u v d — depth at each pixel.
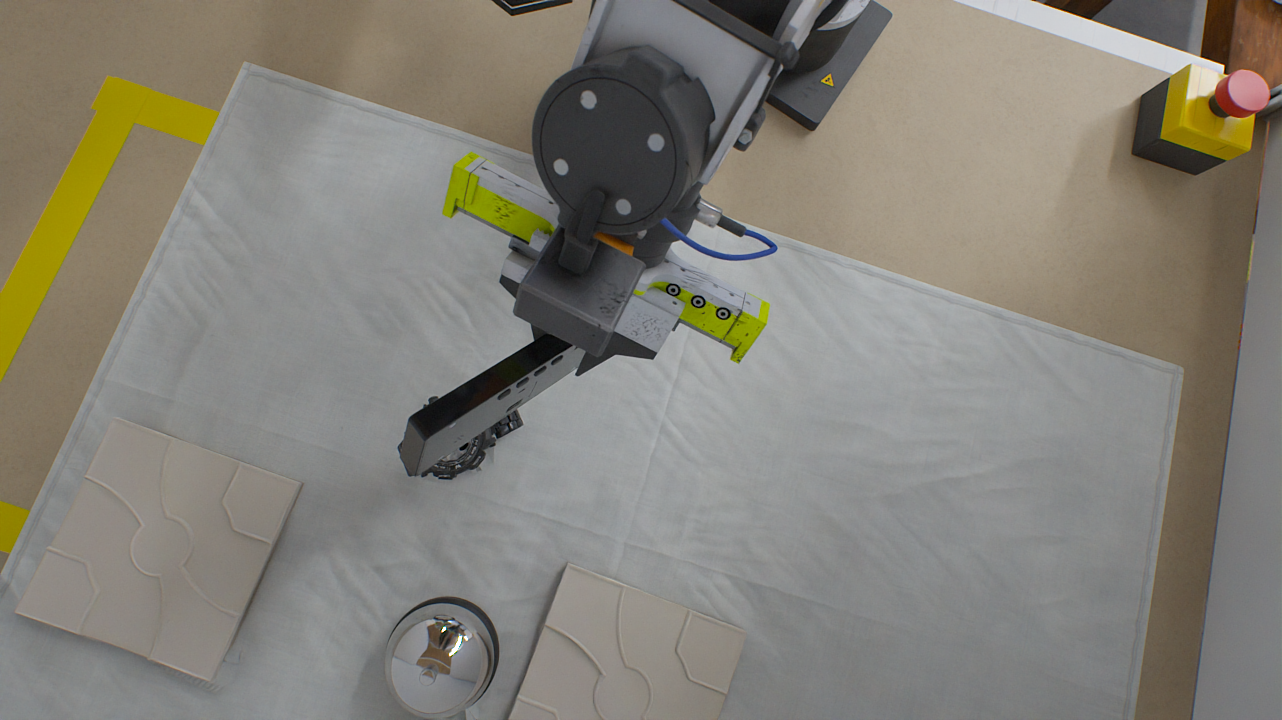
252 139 0.567
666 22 0.244
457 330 0.553
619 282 0.274
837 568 0.543
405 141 0.578
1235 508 0.564
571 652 0.507
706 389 0.561
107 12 0.578
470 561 0.522
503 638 0.514
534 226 0.355
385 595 0.512
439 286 0.558
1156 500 0.575
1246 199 0.635
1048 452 0.575
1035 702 0.537
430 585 0.516
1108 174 0.628
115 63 0.570
